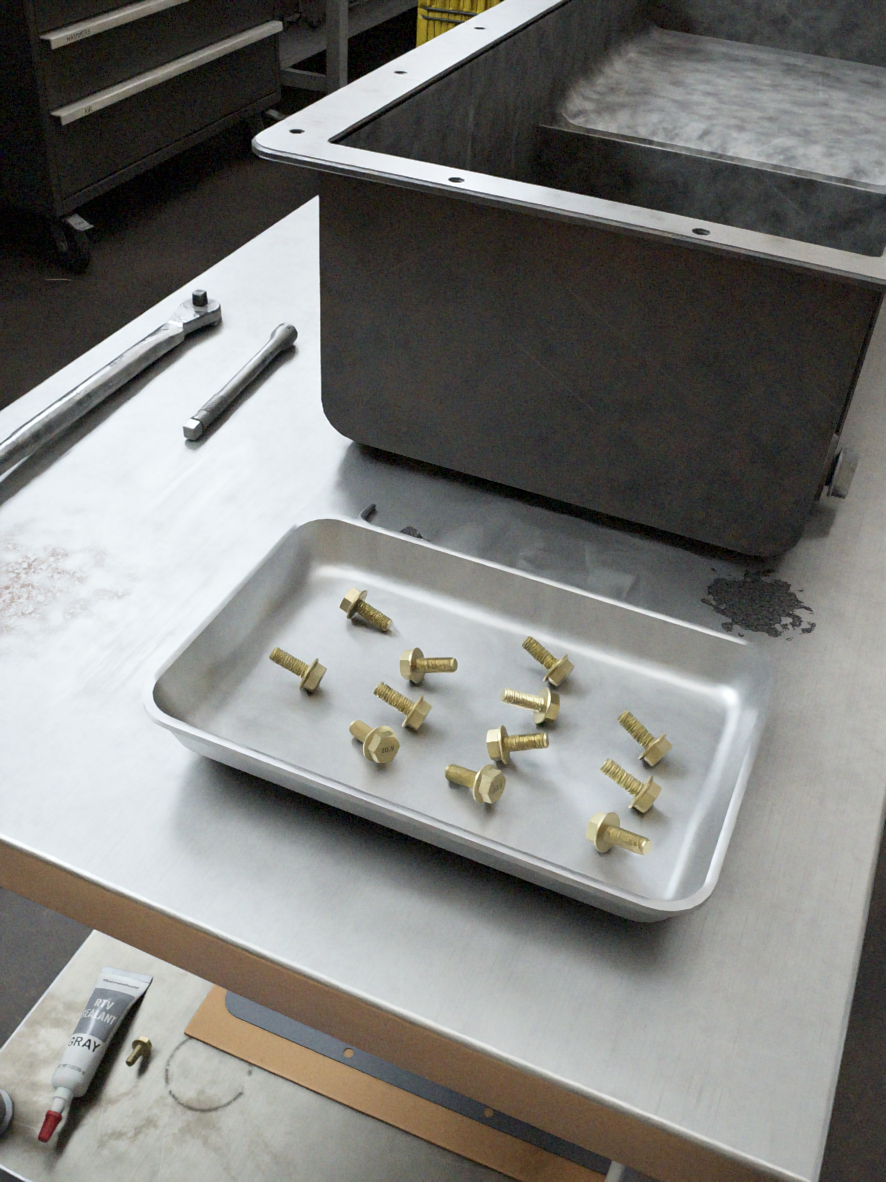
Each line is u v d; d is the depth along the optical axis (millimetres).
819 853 522
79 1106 945
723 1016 456
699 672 584
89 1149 918
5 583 638
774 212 921
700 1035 450
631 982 466
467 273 638
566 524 707
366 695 567
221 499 709
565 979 466
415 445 723
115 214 3049
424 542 620
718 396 620
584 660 595
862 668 620
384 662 586
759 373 602
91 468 728
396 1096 963
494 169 893
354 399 721
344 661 585
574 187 977
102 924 510
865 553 700
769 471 633
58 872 498
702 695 579
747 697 567
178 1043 993
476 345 663
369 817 501
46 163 2550
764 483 639
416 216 631
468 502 720
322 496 717
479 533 695
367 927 480
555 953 475
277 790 534
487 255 627
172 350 850
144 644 606
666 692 580
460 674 582
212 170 3330
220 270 960
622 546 693
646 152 935
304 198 3196
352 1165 920
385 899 491
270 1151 926
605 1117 431
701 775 538
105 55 2611
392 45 4467
